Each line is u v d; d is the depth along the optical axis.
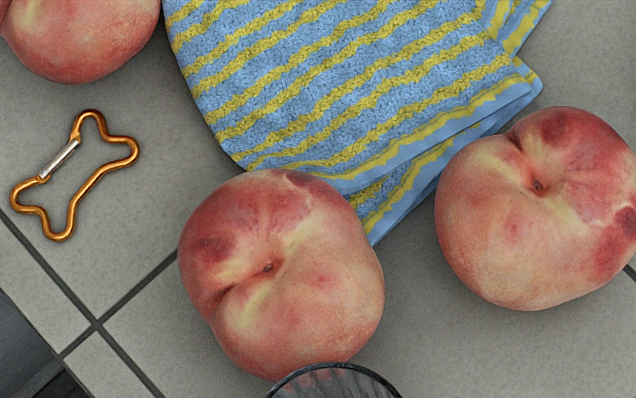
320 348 0.619
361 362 0.680
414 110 0.684
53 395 1.458
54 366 1.463
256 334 0.618
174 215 0.711
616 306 0.678
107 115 0.730
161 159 0.720
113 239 0.709
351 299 0.618
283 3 0.705
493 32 0.711
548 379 0.670
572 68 0.717
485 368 0.674
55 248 0.710
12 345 1.357
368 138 0.683
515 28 0.719
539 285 0.624
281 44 0.699
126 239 0.709
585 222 0.613
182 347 0.689
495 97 0.694
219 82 0.701
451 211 0.632
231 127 0.705
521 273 0.619
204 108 0.708
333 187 0.653
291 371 0.628
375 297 0.630
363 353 0.681
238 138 0.705
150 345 0.691
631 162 0.630
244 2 0.701
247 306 0.619
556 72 0.717
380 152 0.681
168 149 0.722
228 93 0.701
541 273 0.620
